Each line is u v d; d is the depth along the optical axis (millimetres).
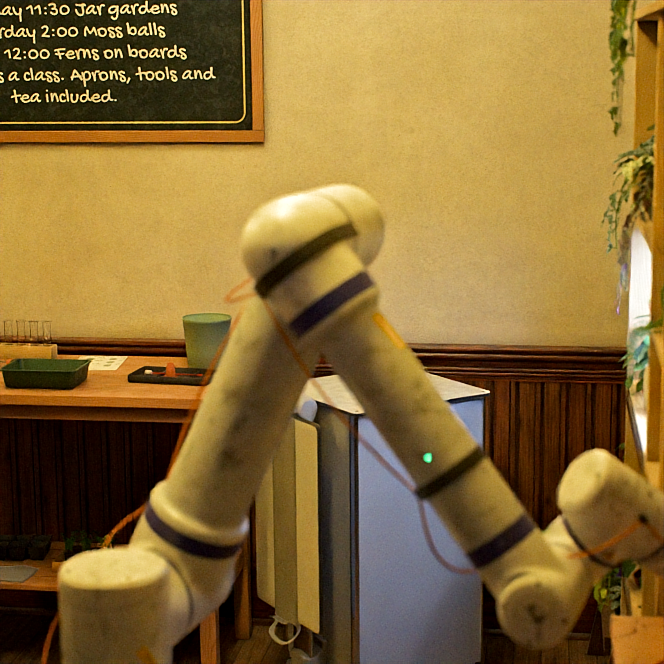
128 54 4498
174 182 4558
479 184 4425
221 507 2194
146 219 4592
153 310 4642
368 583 3971
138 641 2079
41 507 4811
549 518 4566
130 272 4631
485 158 4408
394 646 4050
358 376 1935
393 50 4390
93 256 4639
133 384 4191
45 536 4566
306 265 1920
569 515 2021
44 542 4509
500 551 1912
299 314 1934
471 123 4396
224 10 4432
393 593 4021
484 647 4551
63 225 4635
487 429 4544
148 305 4642
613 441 4495
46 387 4140
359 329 1931
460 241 4464
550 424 4512
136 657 2082
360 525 3928
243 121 4484
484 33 4343
